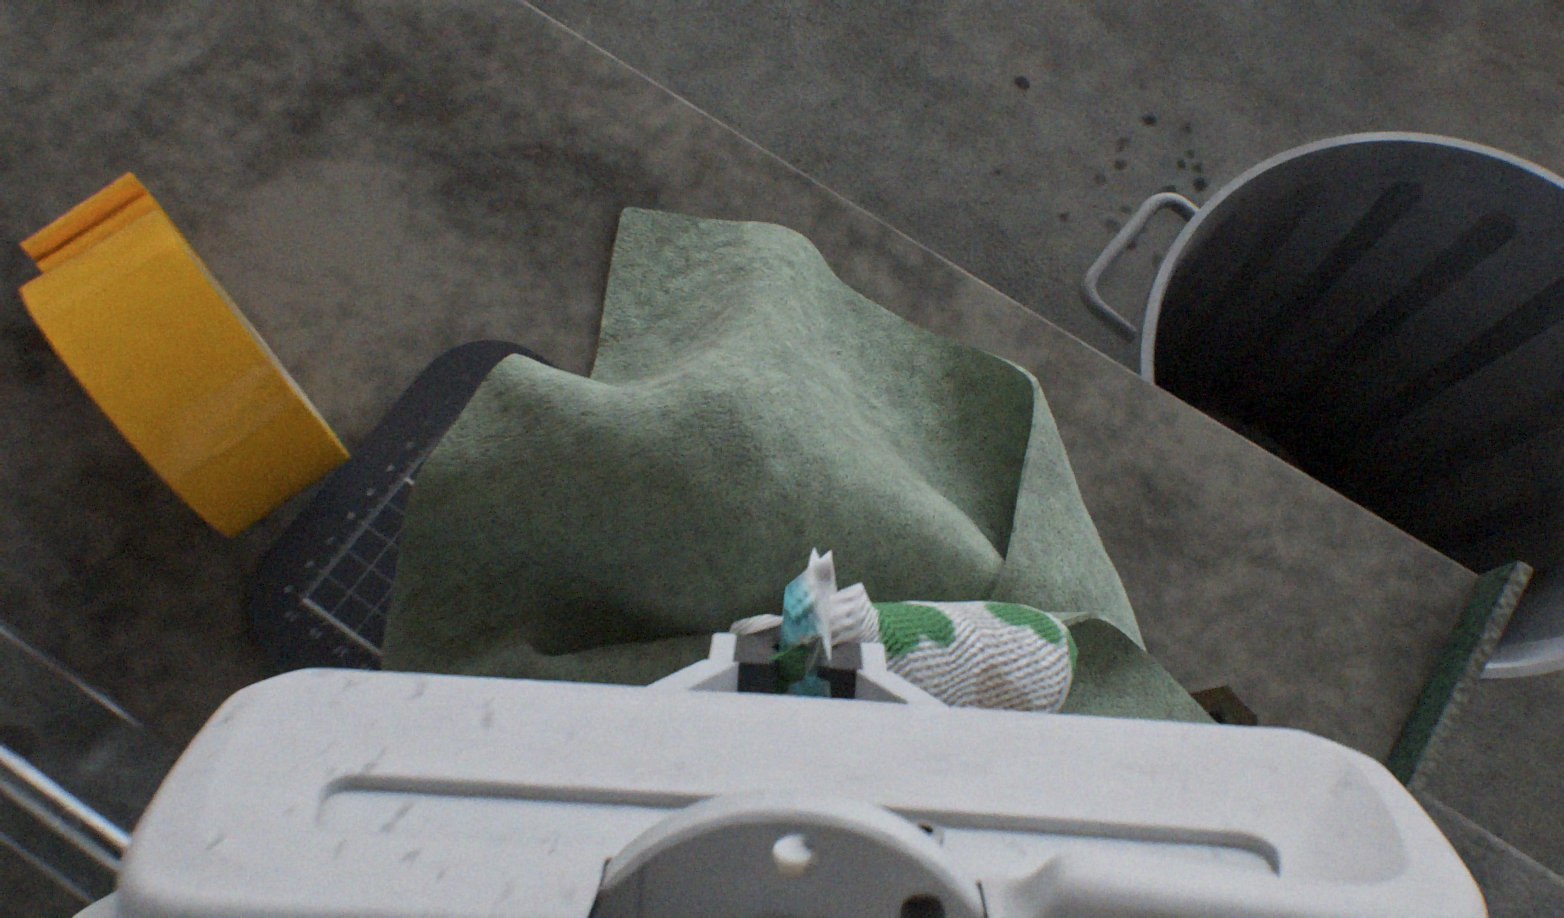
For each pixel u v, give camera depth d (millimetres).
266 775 200
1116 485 446
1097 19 1361
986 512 438
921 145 1307
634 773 206
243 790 196
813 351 422
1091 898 165
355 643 415
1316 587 438
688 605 388
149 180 463
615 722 222
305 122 473
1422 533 1068
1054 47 1349
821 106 1315
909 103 1321
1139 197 1300
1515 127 1343
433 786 202
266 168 467
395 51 484
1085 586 404
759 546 373
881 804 201
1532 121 1346
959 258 1271
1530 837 1128
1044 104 1328
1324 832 199
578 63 486
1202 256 908
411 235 462
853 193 1287
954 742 221
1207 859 196
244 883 175
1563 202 841
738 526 369
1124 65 1346
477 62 484
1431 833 194
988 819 200
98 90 473
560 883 177
